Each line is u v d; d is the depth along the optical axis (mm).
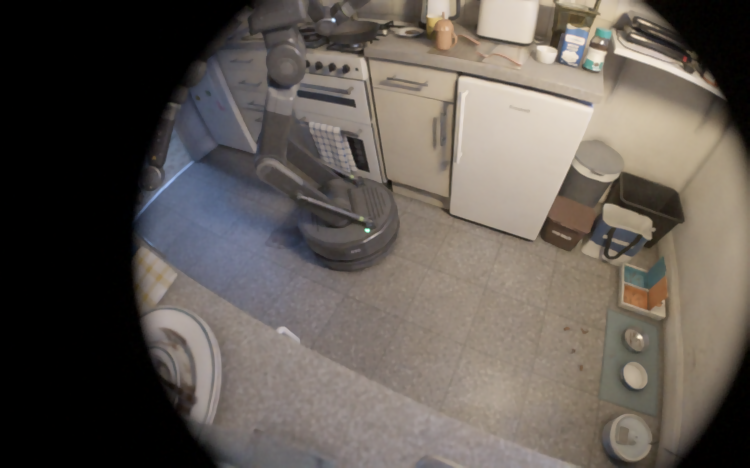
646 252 1652
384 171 1718
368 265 1472
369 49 1101
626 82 1299
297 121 1507
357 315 1350
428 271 1515
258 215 1715
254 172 1971
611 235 1421
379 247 1419
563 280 1512
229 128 1901
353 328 1311
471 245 1633
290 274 1470
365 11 1496
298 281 1447
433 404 1130
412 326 1329
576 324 1362
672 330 1267
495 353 1267
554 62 1076
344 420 324
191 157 2029
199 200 1787
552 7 1176
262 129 895
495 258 1583
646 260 1615
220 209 1739
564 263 1580
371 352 1248
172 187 1871
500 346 1287
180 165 2034
